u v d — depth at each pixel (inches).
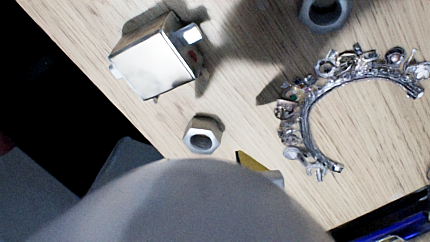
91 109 66.58
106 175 61.80
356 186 13.99
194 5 10.17
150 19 10.66
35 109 68.85
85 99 65.17
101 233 2.26
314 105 11.62
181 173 2.94
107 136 70.70
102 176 61.64
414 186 13.52
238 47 10.83
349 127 12.16
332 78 11.03
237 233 2.19
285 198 2.87
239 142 13.39
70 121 69.53
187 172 2.95
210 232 2.18
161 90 10.79
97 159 75.81
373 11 9.50
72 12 10.88
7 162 69.16
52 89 64.79
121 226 2.30
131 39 10.23
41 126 71.77
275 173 9.21
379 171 13.28
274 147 13.29
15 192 68.57
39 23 11.31
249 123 12.72
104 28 11.09
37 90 65.51
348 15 9.03
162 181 2.83
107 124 68.51
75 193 79.65
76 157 76.48
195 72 10.40
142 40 9.77
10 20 56.45
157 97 11.88
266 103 12.04
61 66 61.03
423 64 10.20
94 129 69.96
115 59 10.30
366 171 13.38
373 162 13.03
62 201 76.51
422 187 13.46
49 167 76.03
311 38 10.29
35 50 59.63
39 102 67.45
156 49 9.88
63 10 10.88
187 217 2.32
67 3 10.71
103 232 2.26
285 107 11.84
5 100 59.84
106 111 66.33
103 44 11.48
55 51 59.16
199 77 11.76
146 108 12.98
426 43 9.83
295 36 10.32
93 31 11.22
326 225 15.90
